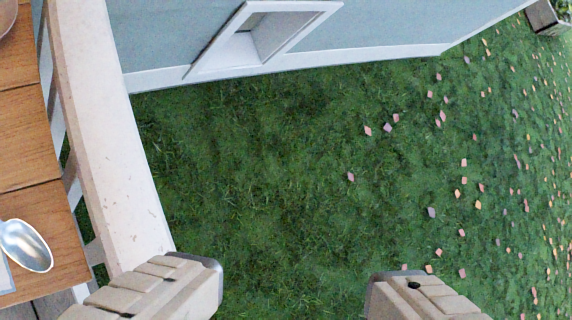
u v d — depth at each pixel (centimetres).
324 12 129.2
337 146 184.5
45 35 60.8
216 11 108.9
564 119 366.4
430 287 11.1
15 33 44.1
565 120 365.6
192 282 10.9
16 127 42.1
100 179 39.9
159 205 43.5
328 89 192.7
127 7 89.0
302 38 145.7
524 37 360.3
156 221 41.9
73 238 42.8
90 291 116.1
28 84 44.1
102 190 39.8
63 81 41.1
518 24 361.0
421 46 216.9
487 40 304.0
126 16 93.7
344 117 192.1
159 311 9.1
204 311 11.0
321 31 150.3
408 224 197.0
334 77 196.5
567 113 375.2
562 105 369.8
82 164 40.3
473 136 246.5
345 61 198.4
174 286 10.4
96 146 40.4
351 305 167.0
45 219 41.6
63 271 41.2
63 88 41.1
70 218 43.2
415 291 11.0
